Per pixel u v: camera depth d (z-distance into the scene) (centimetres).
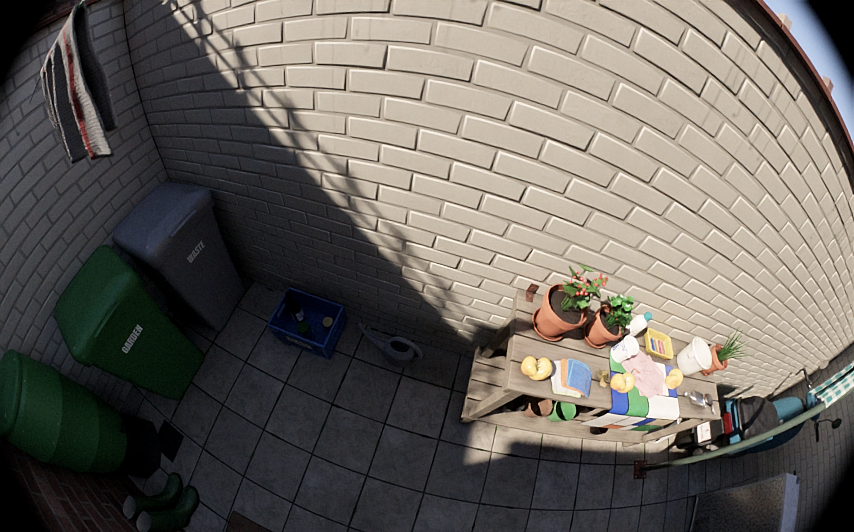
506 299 113.9
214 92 69.3
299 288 159.9
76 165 49.2
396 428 132.8
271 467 105.9
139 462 68.6
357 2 44.7
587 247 82.5
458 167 75.5
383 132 72.7
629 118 49.4
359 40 53.0
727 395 130.7
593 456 128.5
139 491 64.9
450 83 58.0
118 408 89.0
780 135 26.2
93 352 50.3
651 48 34.4
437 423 137.3
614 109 49.5
